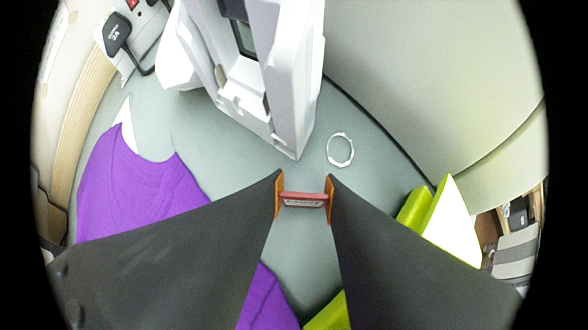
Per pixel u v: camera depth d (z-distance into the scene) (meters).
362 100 0.109
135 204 0.109
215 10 0.065
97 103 0.179
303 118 0.080
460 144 0.056
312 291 0.088
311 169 0.110
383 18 0.059
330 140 0.114
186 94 0.139
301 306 0.086
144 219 0.104
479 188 0.051
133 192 0.113
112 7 0.083
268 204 0.061
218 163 0.116
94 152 0.140
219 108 0.128
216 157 0.117
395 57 0.068
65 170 0.106
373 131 0.114
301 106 0.069
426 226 0.052
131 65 0.166
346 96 0.124
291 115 0.068
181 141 0.124
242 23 0.163
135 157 0.124
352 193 0.060
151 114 0.139
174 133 0.128
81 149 0.159
